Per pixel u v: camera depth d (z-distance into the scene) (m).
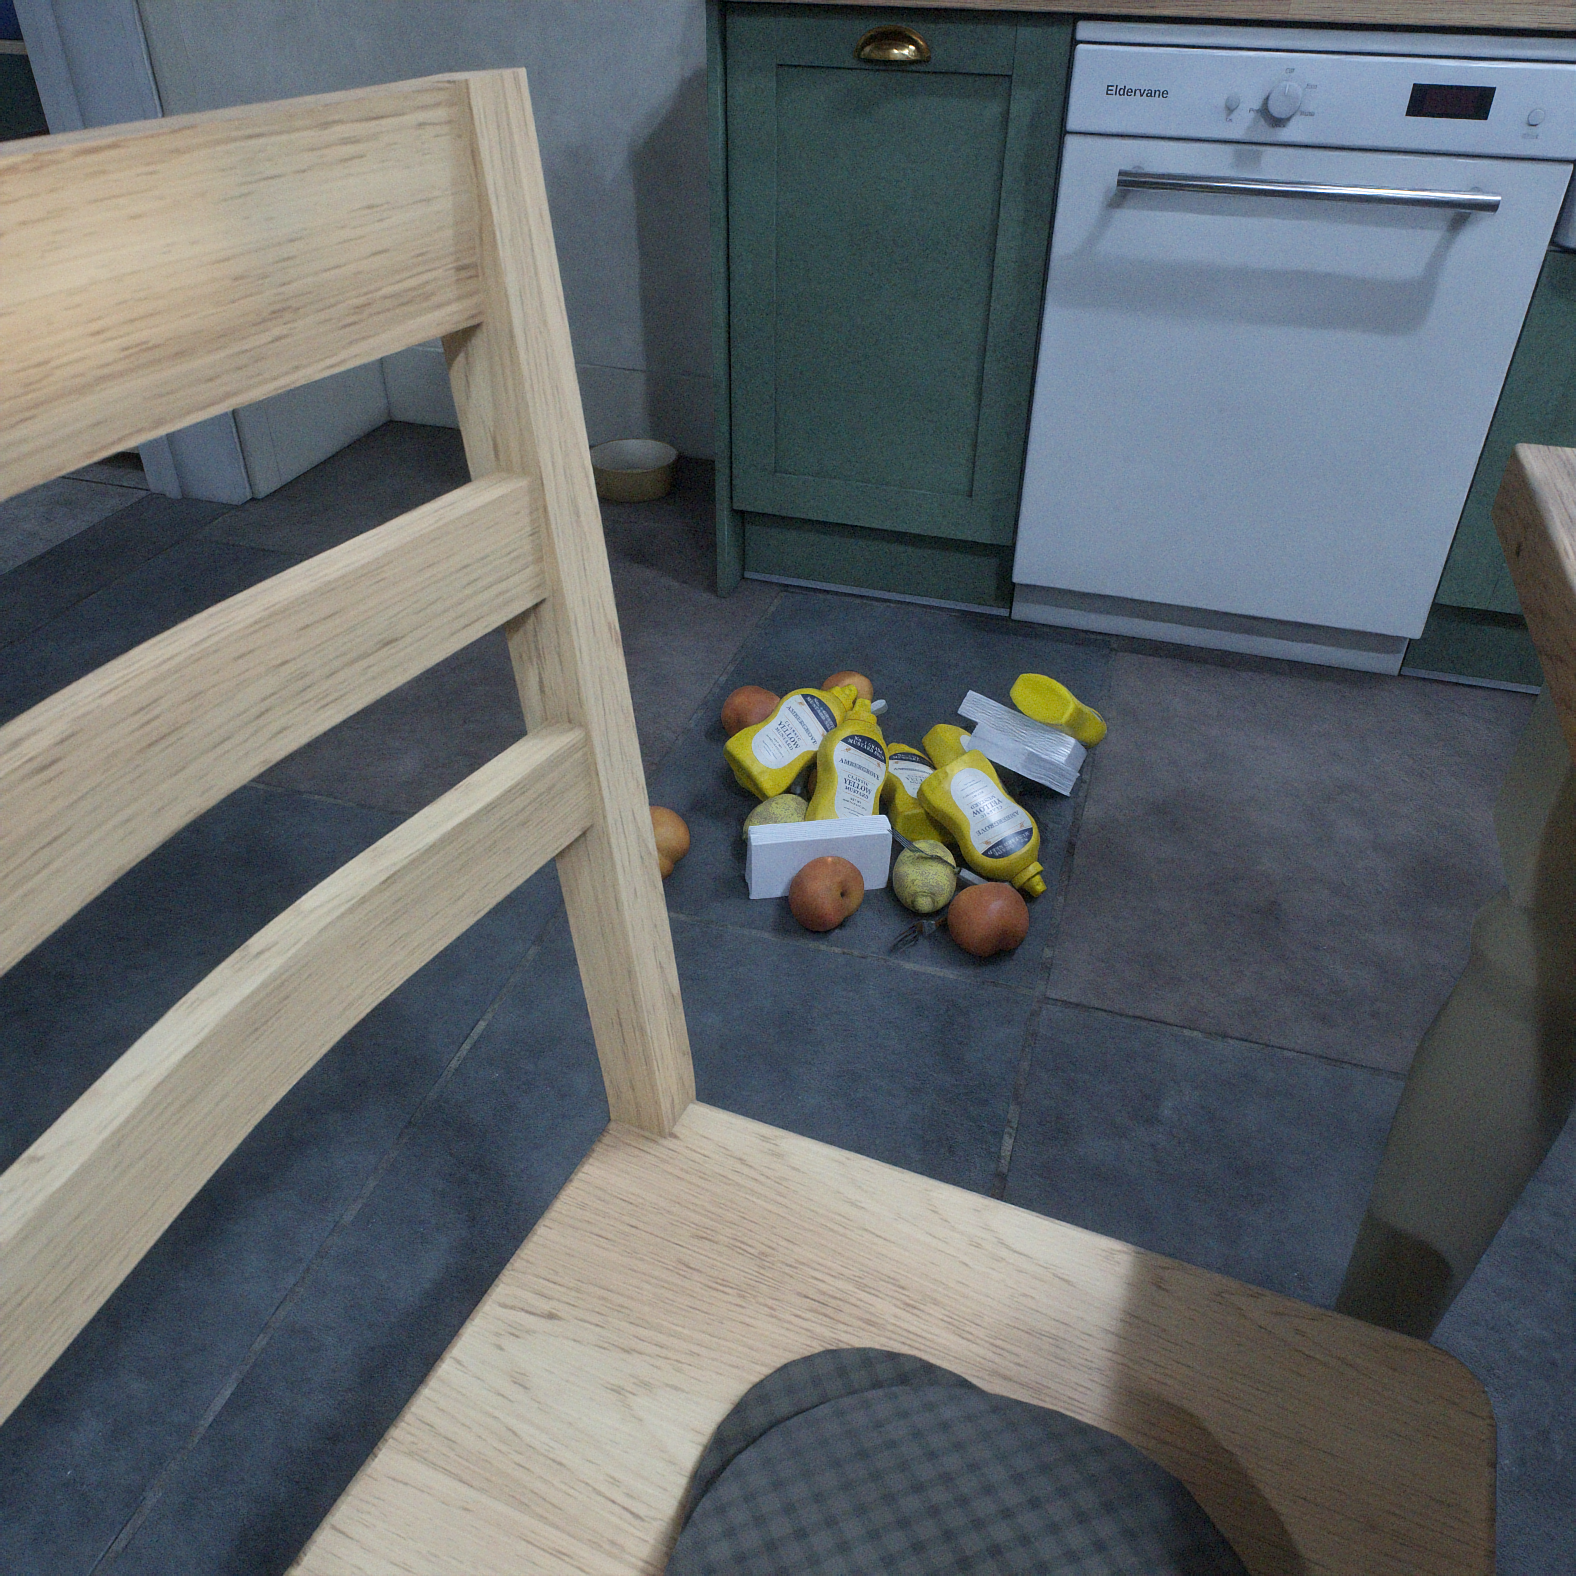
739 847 1.650
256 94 2.365
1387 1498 0.543
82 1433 1.024
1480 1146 0.752
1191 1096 1.319
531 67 2.424
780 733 1.655
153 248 0.357
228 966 0.437
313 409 2.646
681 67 2.346
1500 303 1.630
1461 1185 0.774
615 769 0.584
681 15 2.299
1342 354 1.716
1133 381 1.813
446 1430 0.563
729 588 2.217
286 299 0.399
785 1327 0.605
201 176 0.363
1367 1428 0.568
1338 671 2.029
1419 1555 0.525
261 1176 1.227
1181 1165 1.248
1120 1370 0.589
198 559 2.322
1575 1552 0.962
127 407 0.363
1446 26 1.493
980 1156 1.254
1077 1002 1.428
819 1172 0.677
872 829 1.541
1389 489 1.790
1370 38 1.525
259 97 2.374
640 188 2.485
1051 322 1.803
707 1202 0.661
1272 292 1.700
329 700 0.443
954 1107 1.303
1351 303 1.680
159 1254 1.157
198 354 0.378
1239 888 1.591
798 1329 0.604
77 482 2.608
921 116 1.748
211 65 2.250
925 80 1.723
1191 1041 1.381
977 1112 1.298
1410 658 2.008
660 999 0.660
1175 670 2.027
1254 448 1.814
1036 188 1.746
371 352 0.433
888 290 1.885
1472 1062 0.737
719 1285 0.622
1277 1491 0.545
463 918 0.525
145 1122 0.392
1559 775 0.626
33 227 0.326
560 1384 0.581
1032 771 1.637
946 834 1.643
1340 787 1.770
